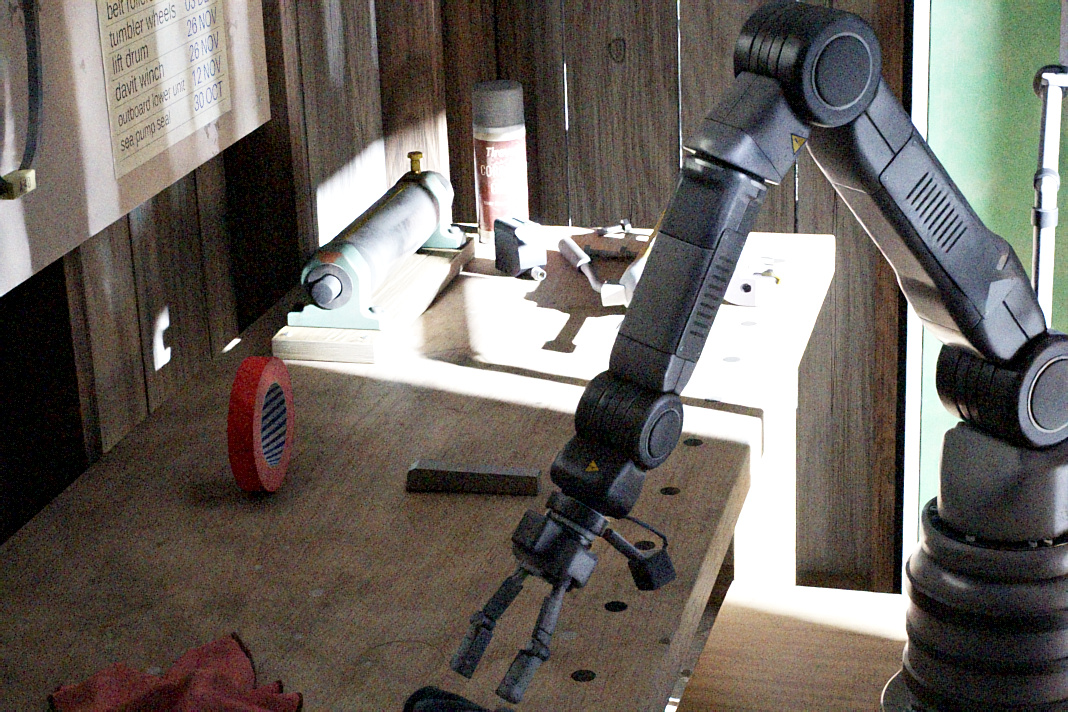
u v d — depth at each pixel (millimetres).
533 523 1484
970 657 1738
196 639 1715
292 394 2039
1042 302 1931
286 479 2022
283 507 1960
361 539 1886
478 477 1966
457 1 3414
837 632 2065
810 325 2503
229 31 2334
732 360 2286
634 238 2733
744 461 2030
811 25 1481
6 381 2069
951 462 1752
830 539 3711
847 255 3535
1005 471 1707
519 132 2690
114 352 2334
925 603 1754
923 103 2879
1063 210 2881
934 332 1694
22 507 2113
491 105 2667
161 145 2169
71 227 1986
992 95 2853
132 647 1706
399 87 3173
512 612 1740
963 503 1732
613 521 1902
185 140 2231
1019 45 2823
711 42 3472
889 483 3555
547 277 2591
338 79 3001
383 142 3209
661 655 1660
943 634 1750
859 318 3566
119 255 2335
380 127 3192
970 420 1734
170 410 2209
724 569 3757
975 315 1636
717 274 1503
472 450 2074
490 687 1621
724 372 2253
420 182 2609
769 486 2737
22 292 2032
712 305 1512
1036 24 2809
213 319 2600
